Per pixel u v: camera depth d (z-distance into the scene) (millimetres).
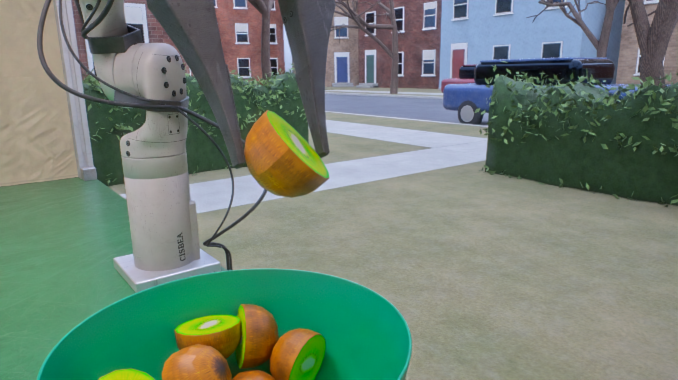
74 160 1508
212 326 425
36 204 1202
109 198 1249
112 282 742
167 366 371
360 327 433
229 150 292
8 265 815
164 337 441
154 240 726
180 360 369
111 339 401
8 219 1079
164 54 681
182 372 362
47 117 1443
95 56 672
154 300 438
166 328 444
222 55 287
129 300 420
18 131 1408
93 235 962
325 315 460
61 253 867
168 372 366
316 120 321
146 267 738
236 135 286
